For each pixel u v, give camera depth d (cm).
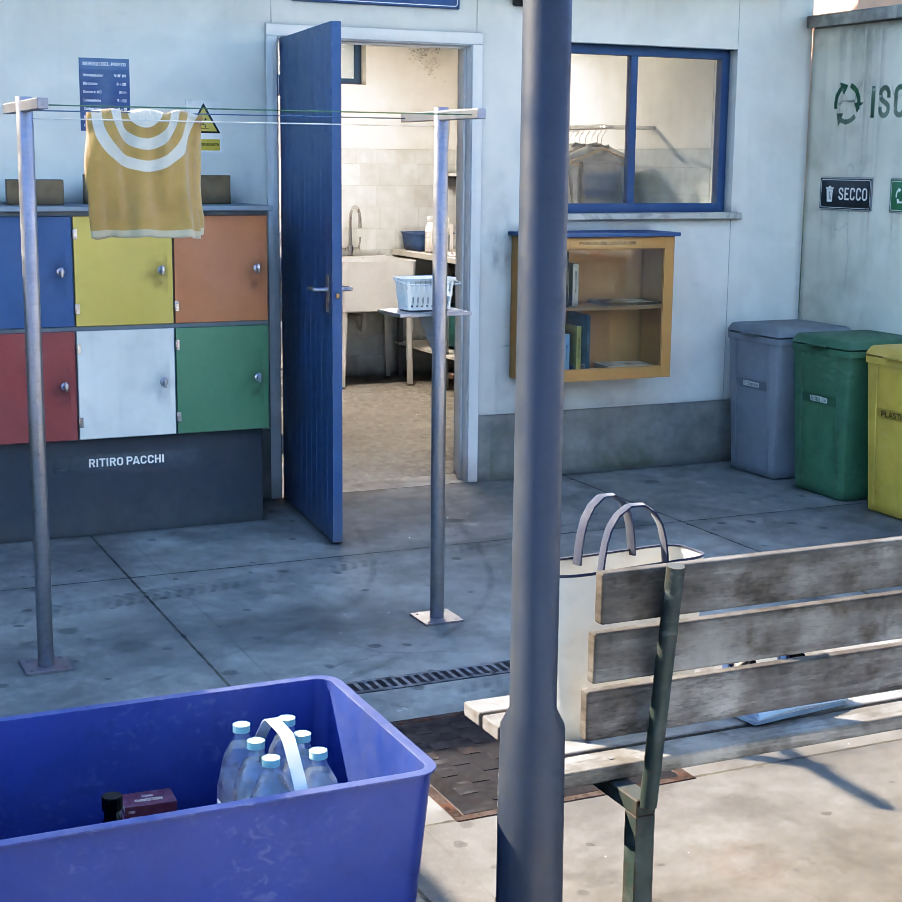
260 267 634.4
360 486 728.2
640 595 258.5
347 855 254.6
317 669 466.3
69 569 577.0
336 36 582.2
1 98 623.9
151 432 627.6
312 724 303.6
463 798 372.3
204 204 639.4
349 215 1071.9
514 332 733.2
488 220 722.7
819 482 719.5
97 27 634.7
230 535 631.6
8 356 599.0
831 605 278.5
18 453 612.1
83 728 284.8
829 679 283.9
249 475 653.7
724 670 274.4
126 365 618.7
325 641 493.5
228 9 655.7
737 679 275.1
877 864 339.0
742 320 791.6
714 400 792.8
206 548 610.1
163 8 644.4
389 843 257.4
